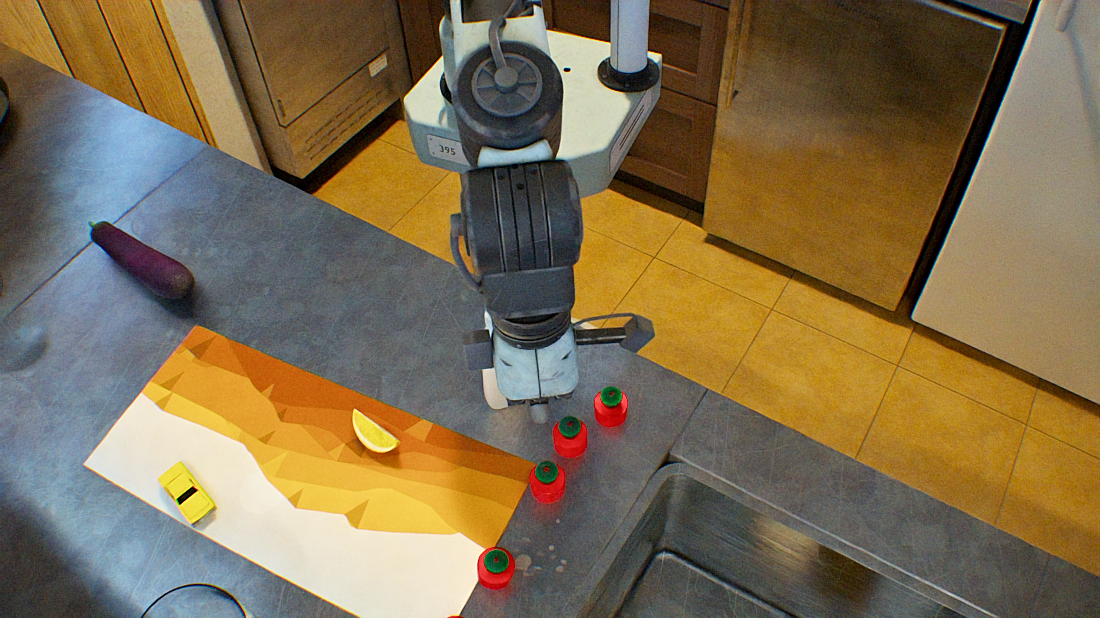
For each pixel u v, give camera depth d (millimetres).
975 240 1685
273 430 839
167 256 963
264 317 942
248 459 818
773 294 2072
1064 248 1562
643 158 2163
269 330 930
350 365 895
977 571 715
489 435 834
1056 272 1611
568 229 525
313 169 2287
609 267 2148
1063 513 1647
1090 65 1289
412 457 815
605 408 826
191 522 758
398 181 2391
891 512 760
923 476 1729
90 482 807
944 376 1892
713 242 2192
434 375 883
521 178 528
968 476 1722
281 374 885
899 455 1766
